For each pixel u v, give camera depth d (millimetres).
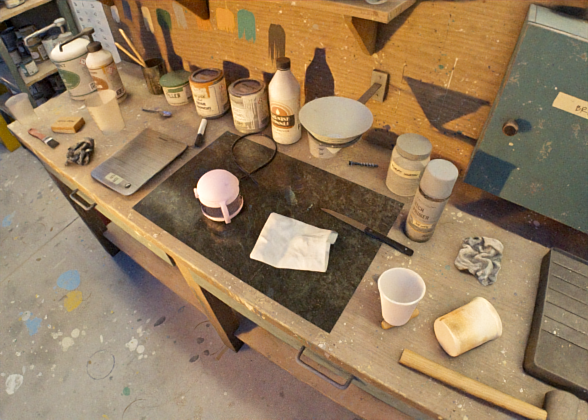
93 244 1813
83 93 1184
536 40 458
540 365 525
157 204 817
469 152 807
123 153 934
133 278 1666
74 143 1009
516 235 730
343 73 869
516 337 568
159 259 1528
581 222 596
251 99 925
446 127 801
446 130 806
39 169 2289
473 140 780
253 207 805
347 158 924
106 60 1052
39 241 1827
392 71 787
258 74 1040
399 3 576
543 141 551
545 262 649
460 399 502
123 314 1527
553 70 470
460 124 774
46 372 1311
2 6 1382
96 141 1010
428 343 573
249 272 683
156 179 881
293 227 755
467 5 597
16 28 1881
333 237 734
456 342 511
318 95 964
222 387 1308
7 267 1694
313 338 588
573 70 451
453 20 632
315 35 838
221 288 677
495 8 571
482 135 629
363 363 554
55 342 1413
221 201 718
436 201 624
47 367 1327
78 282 1642
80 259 1744
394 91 820
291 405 1259
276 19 868
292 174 881
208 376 1339
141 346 1421
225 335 1242
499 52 620
